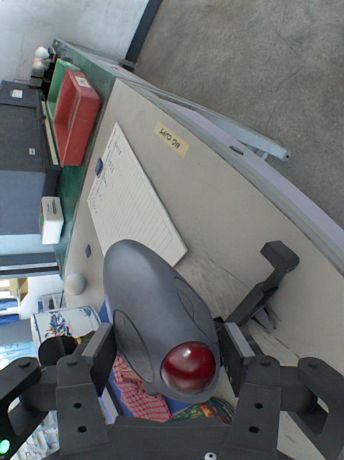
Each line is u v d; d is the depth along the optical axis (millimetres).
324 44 695
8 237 2693
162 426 53
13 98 1187
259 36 929
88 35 1543
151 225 327
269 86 927
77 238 633
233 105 1096
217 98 1176
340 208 730
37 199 832
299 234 171
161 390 106
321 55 716
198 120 418
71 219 683
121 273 125
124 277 123
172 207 298
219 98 1165
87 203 559
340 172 723
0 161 713
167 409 305
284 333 178
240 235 218
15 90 1313
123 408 447
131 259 130
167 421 200
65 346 259
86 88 516
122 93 412
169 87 1505
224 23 1087
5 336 3293
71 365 77
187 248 277
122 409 452
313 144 799
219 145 278
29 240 2906
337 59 668
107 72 478
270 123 943
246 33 984
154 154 328
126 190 385
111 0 1409
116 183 417
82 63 659
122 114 410
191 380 92
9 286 2985
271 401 52
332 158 744
